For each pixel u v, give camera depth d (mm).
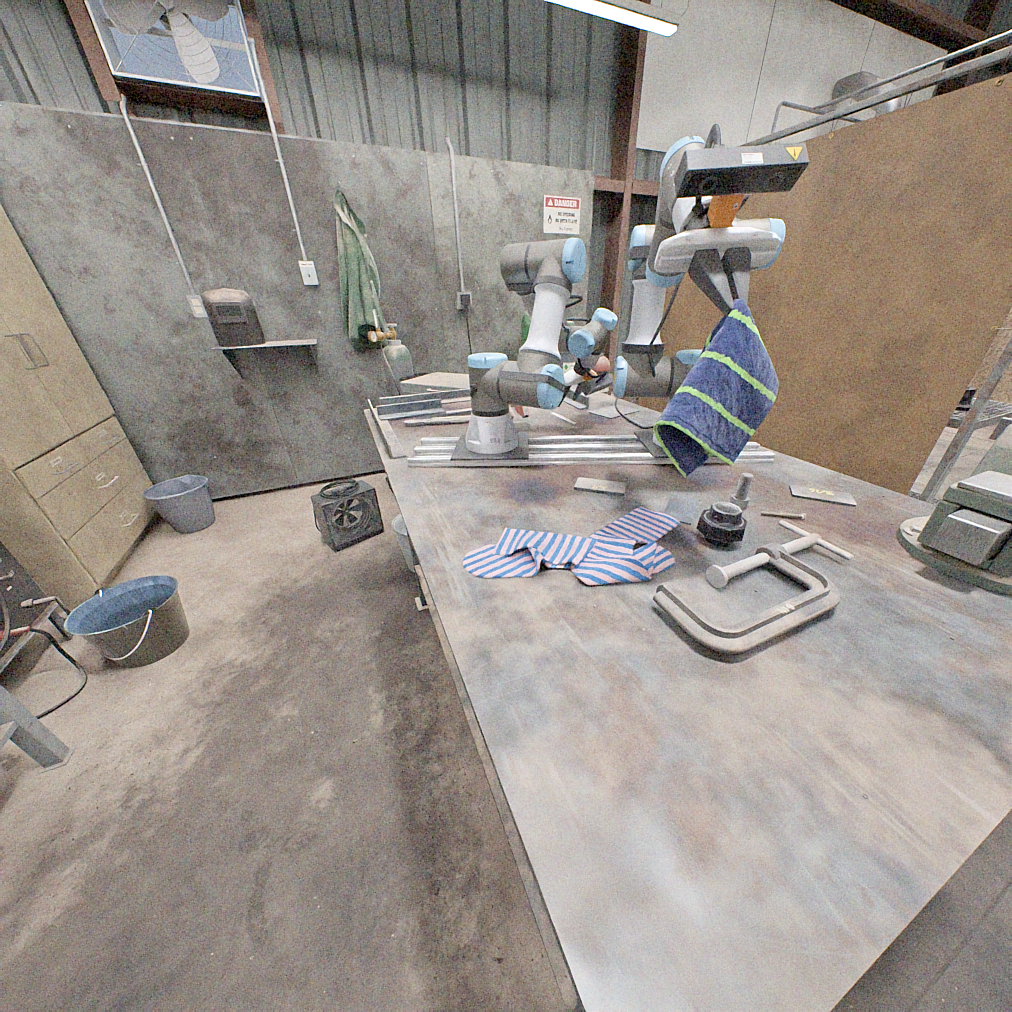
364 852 966
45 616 1490
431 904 882
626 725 350
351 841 986
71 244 1871
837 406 1689
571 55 2524
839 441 1710
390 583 1874
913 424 1469
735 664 405
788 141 3374
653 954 228
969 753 324
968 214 1241
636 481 802
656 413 1252
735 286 419
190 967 804
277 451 2651
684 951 229
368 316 2370
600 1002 213
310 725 1256
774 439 1970
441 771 1129
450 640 439
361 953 818
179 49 1745
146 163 1855
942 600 483
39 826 1026
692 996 215
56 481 1647
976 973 781
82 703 1339
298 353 2450
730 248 433
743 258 427
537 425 1157
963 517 481
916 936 826
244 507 2586
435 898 891
